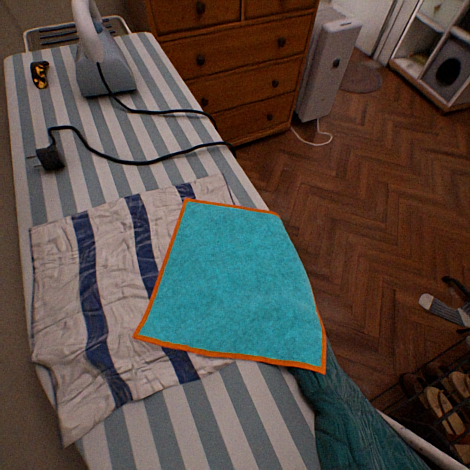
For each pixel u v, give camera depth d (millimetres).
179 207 414
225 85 1319
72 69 603
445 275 1314
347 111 1988
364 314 1205
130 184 435
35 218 396
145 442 264
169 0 949
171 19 997
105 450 260
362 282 1285
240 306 322
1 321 352
